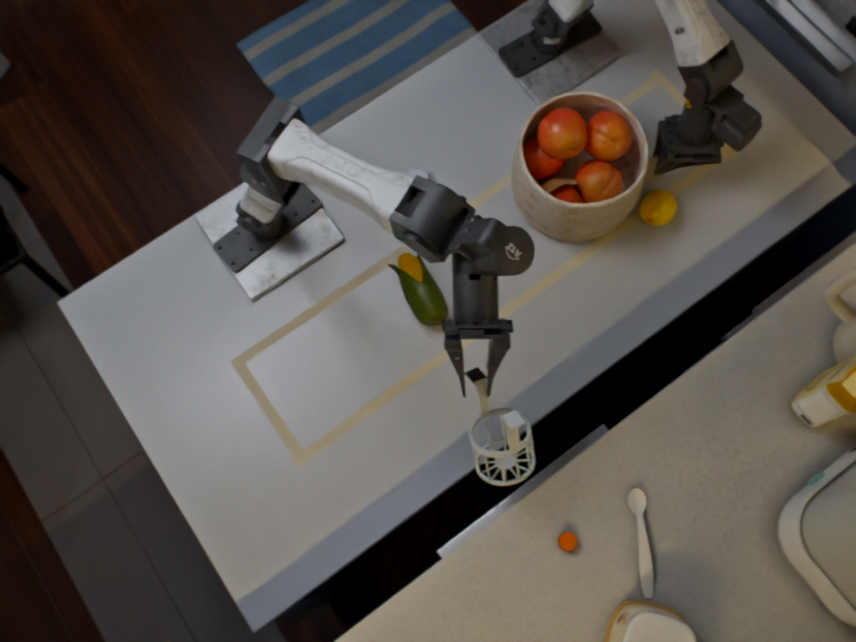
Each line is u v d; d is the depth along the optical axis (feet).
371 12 8.075
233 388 4.547
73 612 6.385
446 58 5.192
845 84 5.133
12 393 6.963
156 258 4.810
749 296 7.050
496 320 3.212
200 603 6.380
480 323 3.213
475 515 6.532
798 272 7.106
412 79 5.150
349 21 8.046
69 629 6.346
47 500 6.668
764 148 4.926
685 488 3.662
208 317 4.684
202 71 7.936
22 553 6.539
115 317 4.700
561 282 4.690
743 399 3.782
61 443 6.815
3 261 5.912
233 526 4.309
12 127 7.797
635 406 6.774
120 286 4.760
